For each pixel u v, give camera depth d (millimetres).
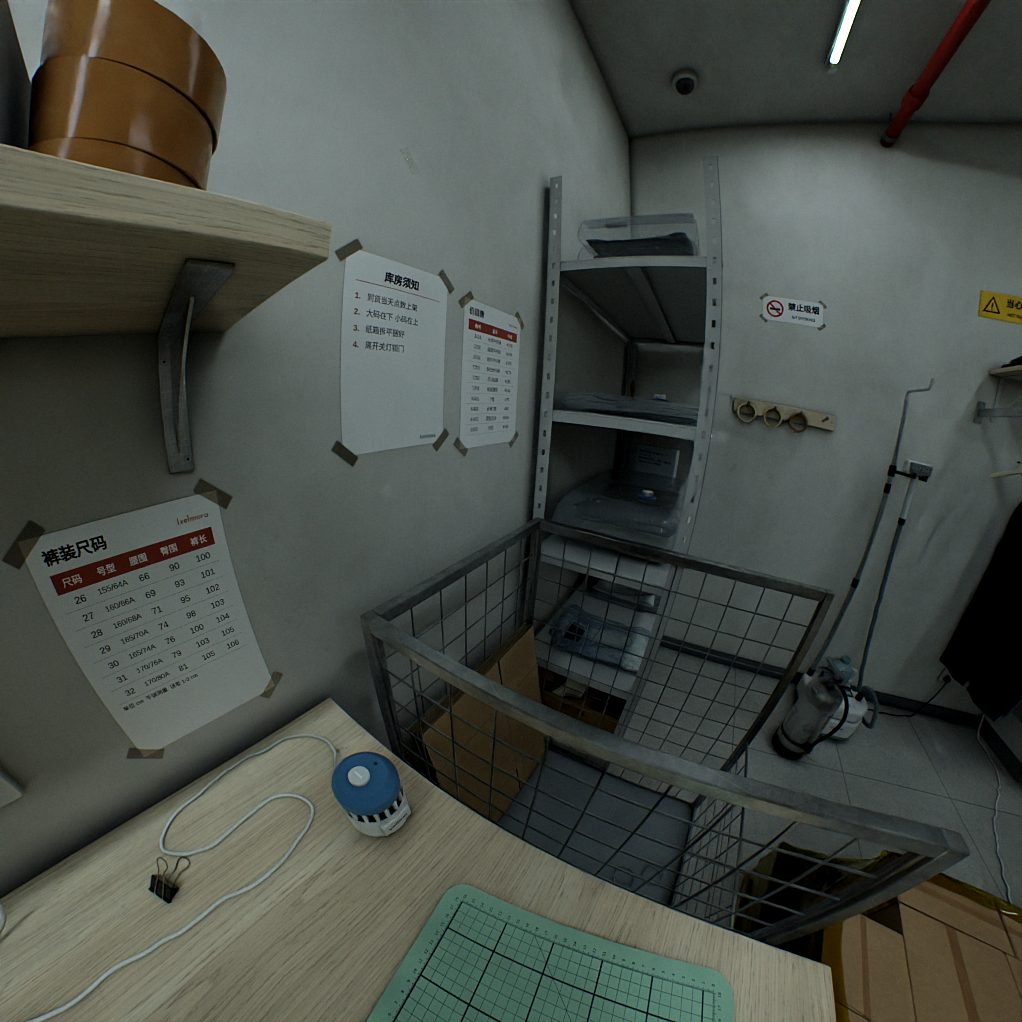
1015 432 591
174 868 168
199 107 87
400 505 561
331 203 308
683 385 1501
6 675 121
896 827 126
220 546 317
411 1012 114
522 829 795
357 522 491
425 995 128
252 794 282
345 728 417
